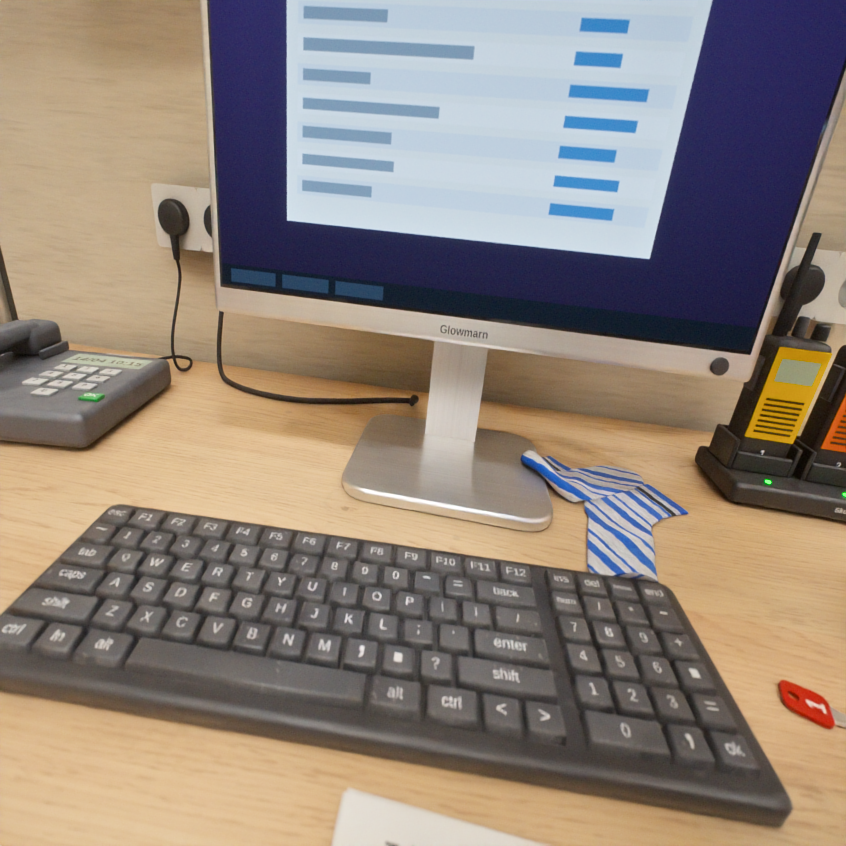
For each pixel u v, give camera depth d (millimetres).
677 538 409
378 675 245
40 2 586
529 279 376
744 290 352
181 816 196
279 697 230
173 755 216
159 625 255
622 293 367
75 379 502
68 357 565
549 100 336
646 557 376
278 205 392
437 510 403
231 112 376
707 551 396
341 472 458
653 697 242
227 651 242
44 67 613
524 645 260
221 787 206
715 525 433
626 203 347
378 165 369
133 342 746
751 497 459
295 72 359
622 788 211
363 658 245
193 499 397
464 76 340
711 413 656
